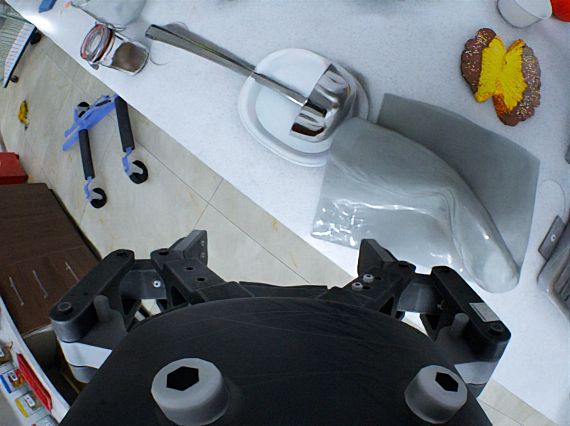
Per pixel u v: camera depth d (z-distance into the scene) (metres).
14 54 1.750
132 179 1.302
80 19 0.387
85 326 0.063
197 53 0.282
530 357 0.227
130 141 1.302
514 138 0.225
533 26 0.191
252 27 0.292
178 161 1.344
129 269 0.102
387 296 0.083
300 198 0.295
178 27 0.319
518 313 0.234
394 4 0.245
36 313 0.885
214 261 1.334
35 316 0.869
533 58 0.189
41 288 1.014
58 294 1.077
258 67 0.278
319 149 0.282
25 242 1.126
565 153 0.202
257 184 0.306
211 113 0.315
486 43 0.210
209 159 0.320
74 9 0.396
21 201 1.304
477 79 0.221
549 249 0.215
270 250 1.251
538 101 0.199
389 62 0.256
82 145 1.402
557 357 0.210
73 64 1.585
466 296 0.084
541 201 0.220
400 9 0.244
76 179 1.605
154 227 1.420
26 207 1.310
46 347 0.930
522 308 0.232
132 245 1.481
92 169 1.428
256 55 0.294
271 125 0.293
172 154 1.351
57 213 1.516
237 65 0.280
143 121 1.392
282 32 0.283
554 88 0.197
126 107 1.320
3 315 0.715
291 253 1.226
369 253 0.139
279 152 0.280
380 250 0.135
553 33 0.181
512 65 0.205
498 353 0.056
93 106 1.299
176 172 1.352
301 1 0.273
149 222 1.428
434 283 0.103
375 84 0.263
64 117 1.627
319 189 0.289
